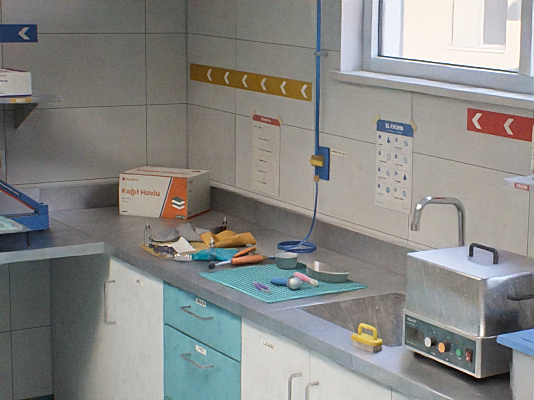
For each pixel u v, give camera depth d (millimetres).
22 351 5272
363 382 3424
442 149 4111
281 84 4877
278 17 4854
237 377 4000
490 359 3197
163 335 4416
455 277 3225
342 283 4159
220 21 5224
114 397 4807
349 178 4560
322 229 4707
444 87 4028
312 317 3764
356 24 4551
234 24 5132
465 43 4178
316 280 4102
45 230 4866
